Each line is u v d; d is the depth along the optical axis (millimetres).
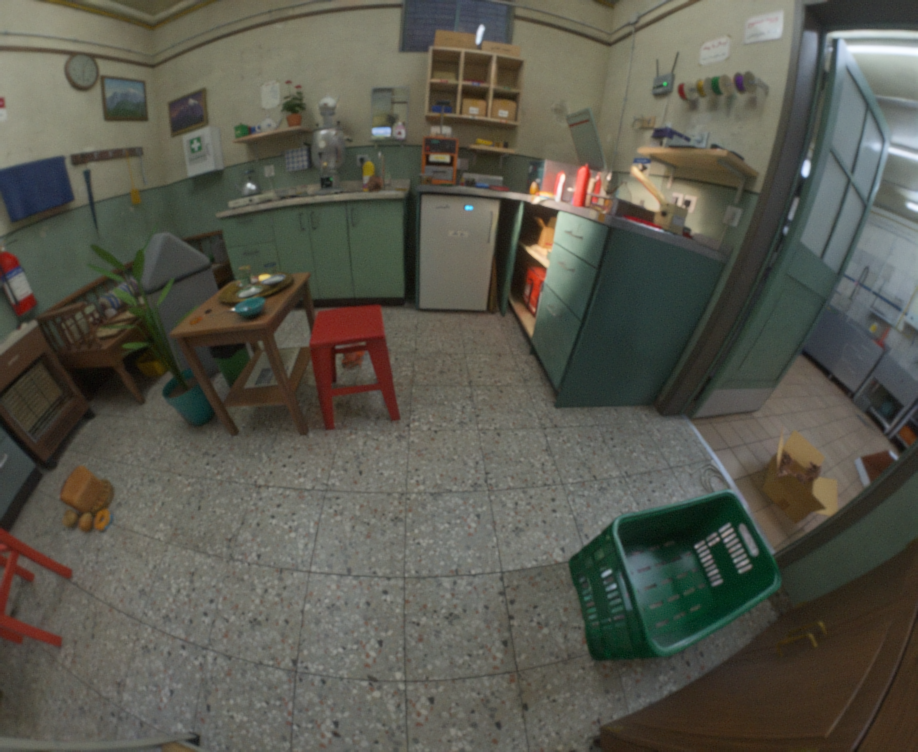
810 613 313
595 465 1099
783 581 525
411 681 505
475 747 374
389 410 1179
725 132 675
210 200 1644
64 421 717
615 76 1217
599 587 606
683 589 660
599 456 1137
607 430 1262
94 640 274
